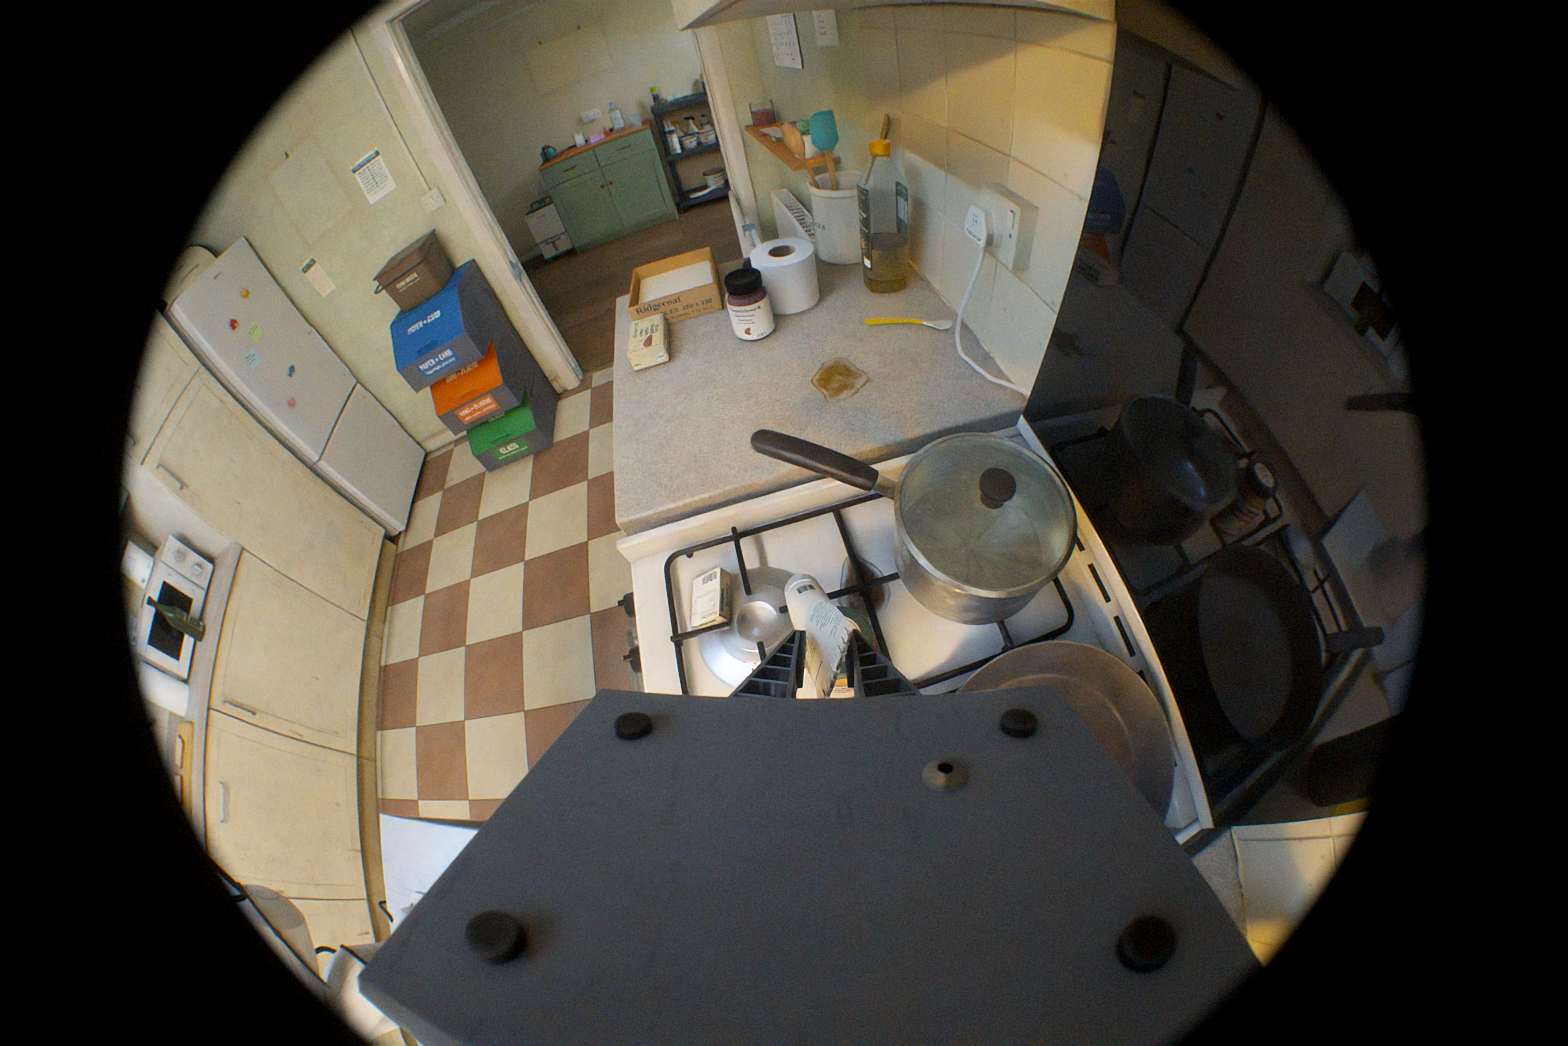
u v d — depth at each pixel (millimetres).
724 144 1405
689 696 78
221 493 838
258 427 1036
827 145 694
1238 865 235
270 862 587
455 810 1223
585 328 2507
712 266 778
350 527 1543
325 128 705
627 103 2529
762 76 1169
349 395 1609
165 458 568
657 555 598
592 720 69
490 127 2301
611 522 1728
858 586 493
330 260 1159
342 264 1206
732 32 1010
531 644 1520
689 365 725
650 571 588
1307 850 148
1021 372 572
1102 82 209
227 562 836
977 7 265
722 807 50
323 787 979
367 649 1526
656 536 566
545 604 1594
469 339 1423
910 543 405
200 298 625
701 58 1102
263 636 943
